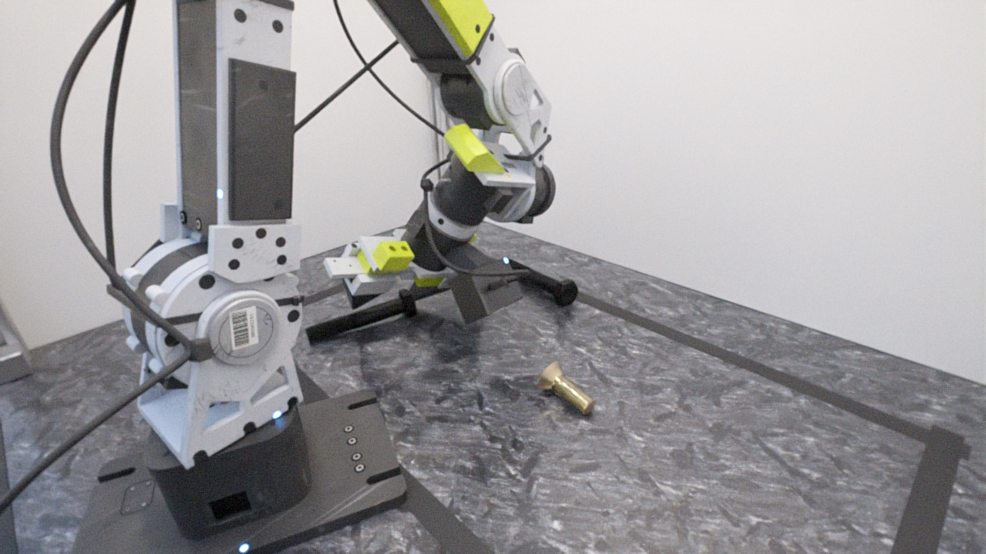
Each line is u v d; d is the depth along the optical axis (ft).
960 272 1.410
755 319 1.815
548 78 2.187
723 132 1.739
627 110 1.970
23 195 1.657
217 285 0.917
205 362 0.915
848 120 1.476
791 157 1.615
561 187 2.342
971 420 1.334
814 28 1.459
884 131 1.425
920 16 1.293
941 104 1.321
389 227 2.748
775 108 1.601
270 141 0.904
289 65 0.910
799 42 1.497
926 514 1.088
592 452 1.278
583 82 2.069
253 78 0.853
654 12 1.769
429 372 1.598
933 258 1.443
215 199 0.909
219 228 0.870
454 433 1.354
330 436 1.311
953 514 1.087
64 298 1.819
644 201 2.053
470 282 1.491
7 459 1.323
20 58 1.557
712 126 1.759
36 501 1.198
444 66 1.340
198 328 0.901
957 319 1.451
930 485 1.154
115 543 1.053
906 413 1.365
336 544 1.071
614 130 2.041
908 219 1.453
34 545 1.093
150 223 1.939
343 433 1.319
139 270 0.964
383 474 1.204
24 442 1.377
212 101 0.869
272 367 1.026
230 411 1.043
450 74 1.418
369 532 1.094
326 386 1.552
